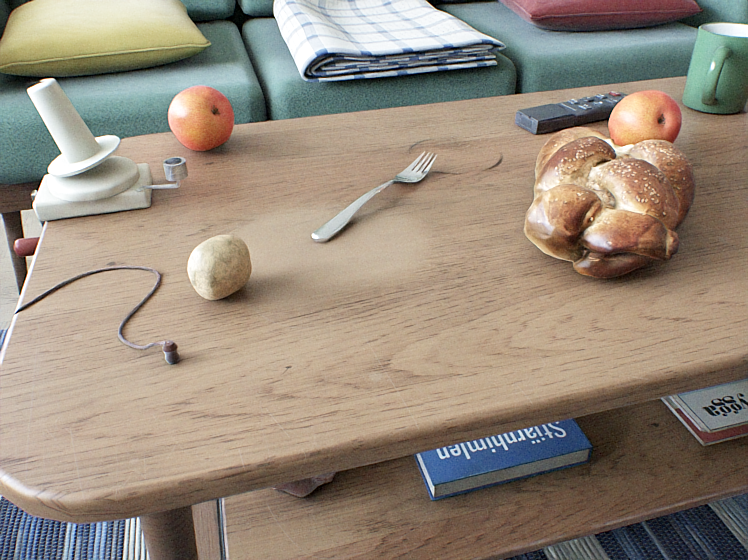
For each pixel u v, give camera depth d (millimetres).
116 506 342
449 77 1281
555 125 753
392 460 721
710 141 725
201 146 697
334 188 641
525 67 1331
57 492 341
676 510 671
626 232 470
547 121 745
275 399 396
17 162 1148
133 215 600
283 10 1402
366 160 697
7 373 420
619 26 1450
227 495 361
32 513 349
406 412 385
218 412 387
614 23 1435
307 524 654
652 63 1382
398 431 373
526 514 660
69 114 568
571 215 482
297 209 605
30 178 1176
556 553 841
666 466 707
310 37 1231
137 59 1228
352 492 686
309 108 1235
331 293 489
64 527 886
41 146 1144
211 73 1254
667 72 1403
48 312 475
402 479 699
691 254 527
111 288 500
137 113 1158
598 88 889
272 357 429
